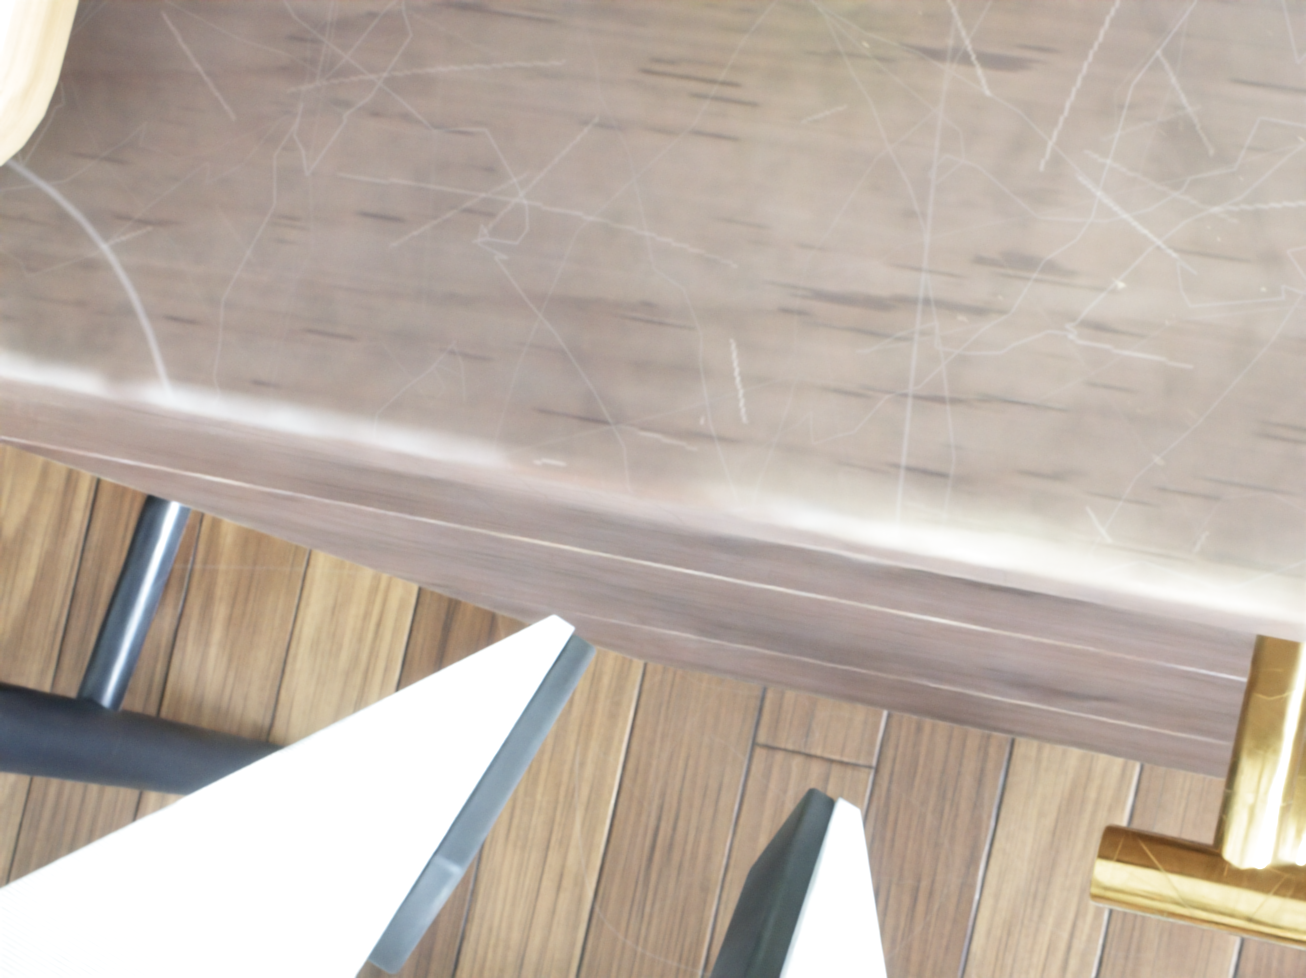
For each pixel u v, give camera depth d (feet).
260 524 2.050
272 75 0.826
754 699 3.687
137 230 0.832
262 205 0.823
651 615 2.165
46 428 1.527
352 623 3.828
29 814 3.918
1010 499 0.764
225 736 3.488
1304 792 1.855
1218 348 0.754
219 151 0.828
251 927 0.378
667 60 0.797
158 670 3.889
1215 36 0.761
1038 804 3.589
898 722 3.640
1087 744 2.924
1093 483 0.759
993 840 3.599
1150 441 0.757
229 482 1.661
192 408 0.828
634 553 1.527
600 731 3.733
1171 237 0.760
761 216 0.787
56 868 0.363
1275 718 1.144
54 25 0.807
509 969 3.736
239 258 0.824
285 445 0.872
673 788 3.704
